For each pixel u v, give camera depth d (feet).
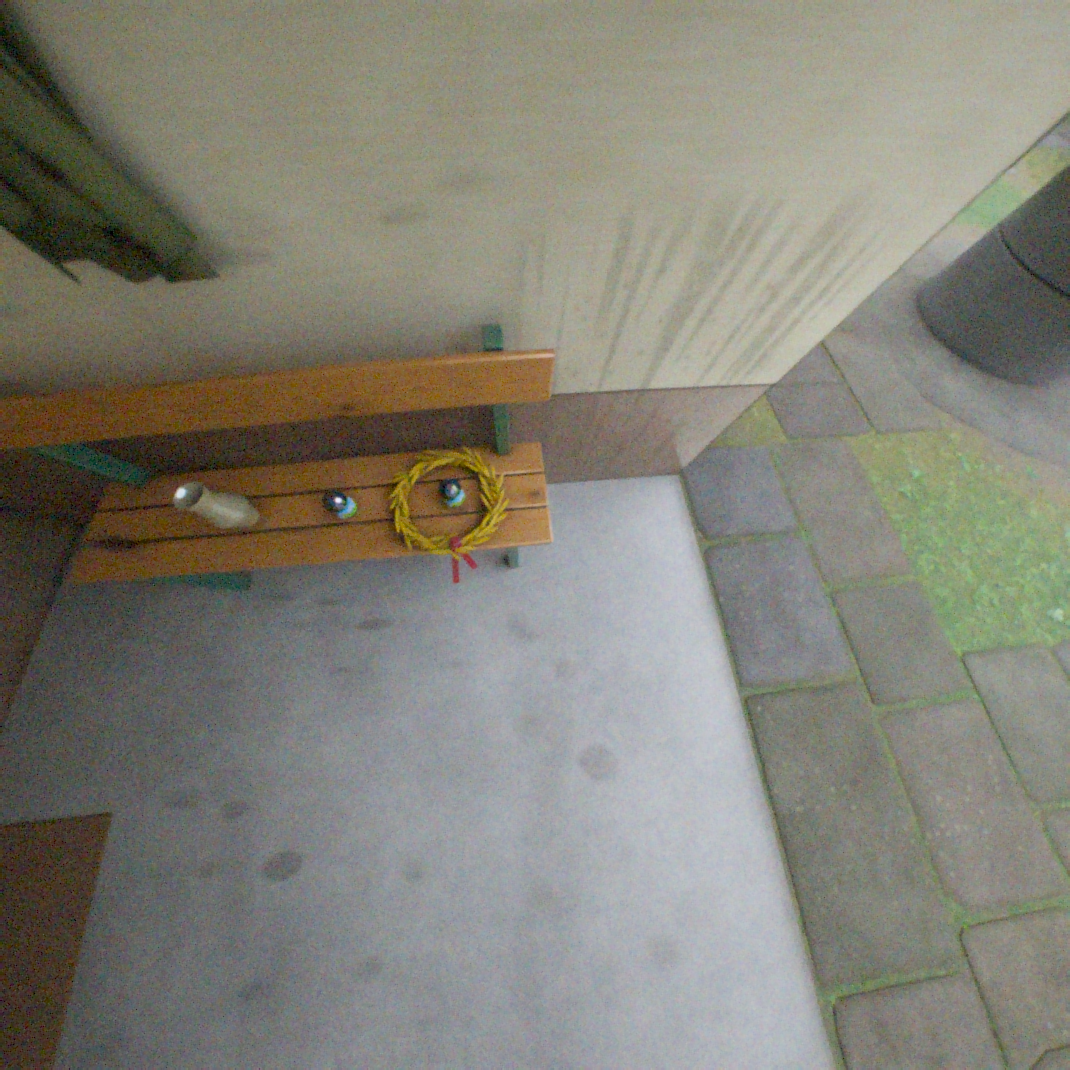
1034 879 2.998
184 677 3.640
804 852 3.095
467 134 1.145
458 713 3.555
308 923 2.887
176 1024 2.623
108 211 1.027
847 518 4.433
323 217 1.345
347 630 3.858
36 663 3.665
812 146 1.243
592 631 3.881
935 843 3.117
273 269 1.522
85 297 1.527
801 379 5.359
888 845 3.110
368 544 2.706
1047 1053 2.572
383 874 3.030
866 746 3.428
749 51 0.998
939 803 3.240
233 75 0.953
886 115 1.162
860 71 1.051
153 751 3.367
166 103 0.988
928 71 1.056
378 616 3.922
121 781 3.262
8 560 3.579
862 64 1.035
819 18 0.940
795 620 3.926
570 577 4.114
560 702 3.603
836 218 1.511
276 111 1.037
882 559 4.218
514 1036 2.631
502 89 1.045
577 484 4.583
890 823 3.176
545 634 3.867
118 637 3.786
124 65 0.907
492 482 2.809
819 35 0.972
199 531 2.734
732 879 3.026
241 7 0.842
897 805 3.231
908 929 2.875
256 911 2.910
